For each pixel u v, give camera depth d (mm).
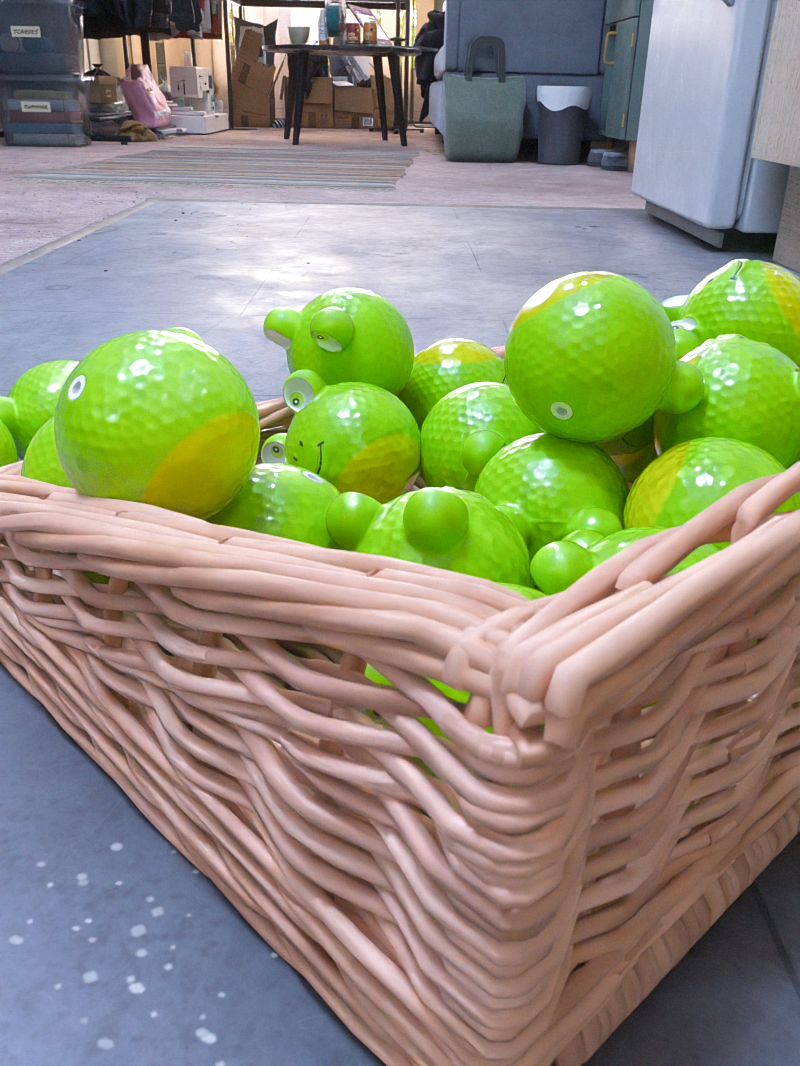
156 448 314
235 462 335
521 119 3286
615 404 384
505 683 174
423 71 5032
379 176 2679
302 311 527
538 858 179
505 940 185
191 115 4811
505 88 3260
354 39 4122
